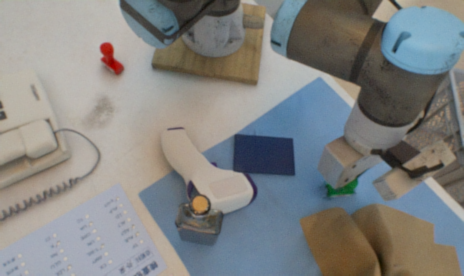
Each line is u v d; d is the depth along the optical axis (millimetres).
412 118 298
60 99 528
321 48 286
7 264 410
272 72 603
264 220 474
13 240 425
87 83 548
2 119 456
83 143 498
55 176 470
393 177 315
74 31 596
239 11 545
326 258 442
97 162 482
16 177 445
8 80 492
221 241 454
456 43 231
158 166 495
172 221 459
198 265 436
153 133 519
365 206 499
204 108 551
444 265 471
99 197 462
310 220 478
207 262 439
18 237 427
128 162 492
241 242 456
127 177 481
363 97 309
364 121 321
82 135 484
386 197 324
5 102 472
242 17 564
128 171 486
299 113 567
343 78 298
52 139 445
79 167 480
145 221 455
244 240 458
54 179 467
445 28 240
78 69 559
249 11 649
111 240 438
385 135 319
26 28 587
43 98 492
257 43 612
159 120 531
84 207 453
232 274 435
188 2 374
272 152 518
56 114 515
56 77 547
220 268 437
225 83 580
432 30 240
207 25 534
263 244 458
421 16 250
